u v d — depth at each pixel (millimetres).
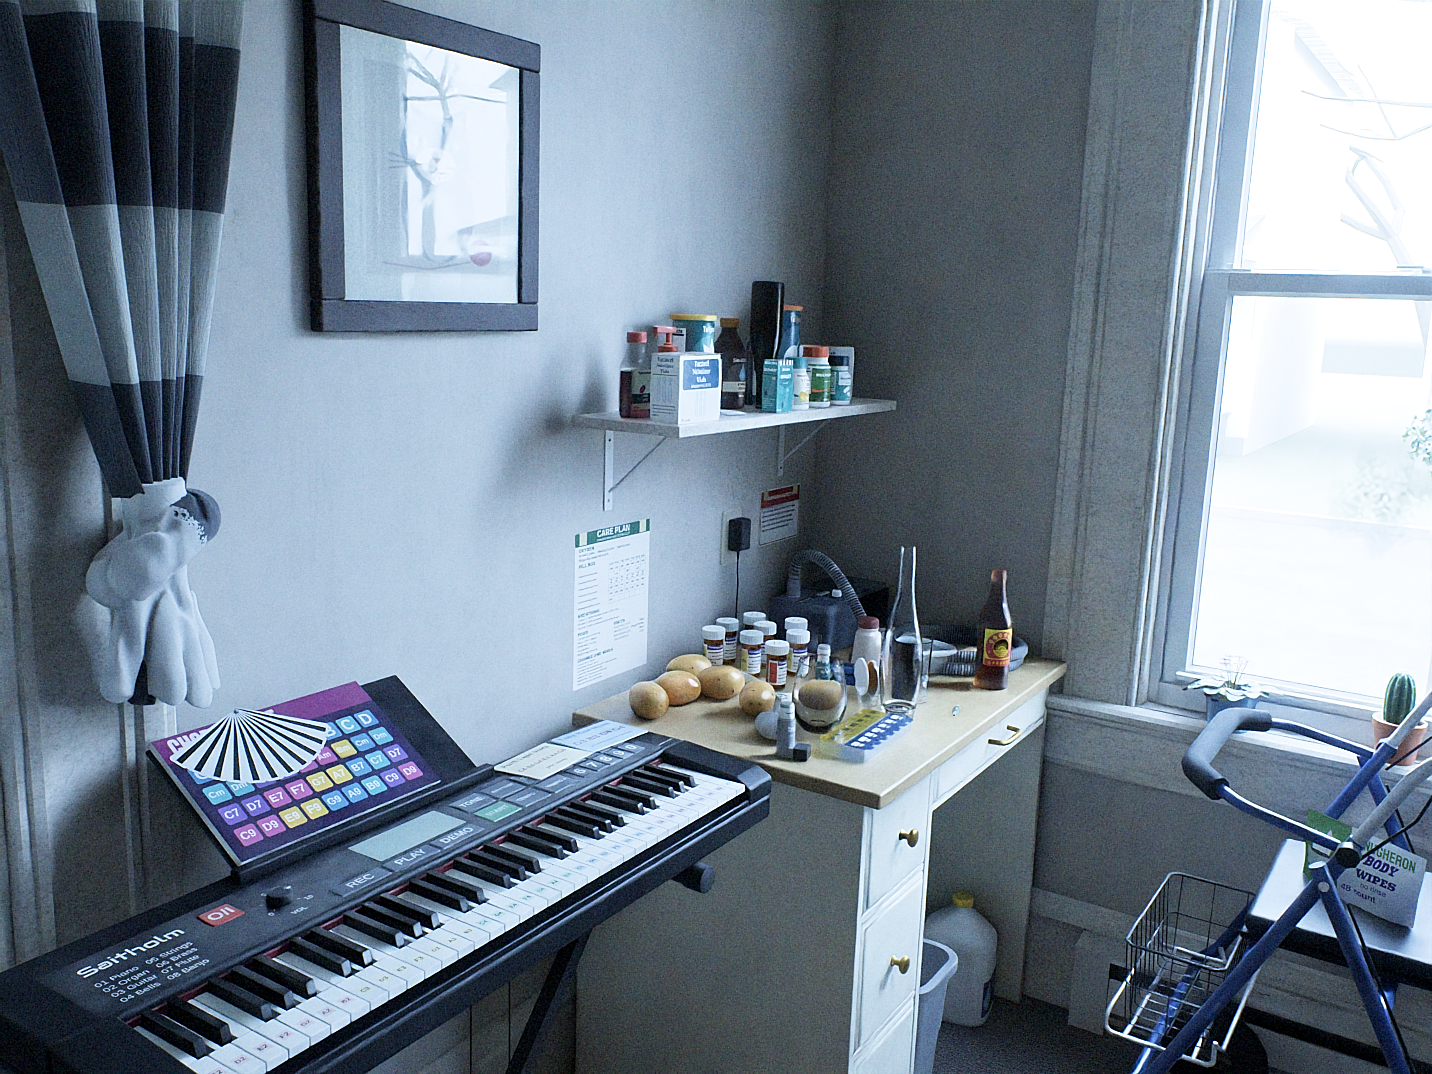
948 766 2077
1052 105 2394
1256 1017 2402
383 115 1629
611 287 2102
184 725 1519
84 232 1241
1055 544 2486
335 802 1484
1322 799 2283
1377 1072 2239
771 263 2525
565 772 1682
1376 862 1854
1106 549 2441
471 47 1732
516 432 1951
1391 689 2183
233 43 1354
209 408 1490
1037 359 2480
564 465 2060
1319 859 1934
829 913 1877
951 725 2093
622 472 2197
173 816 1493
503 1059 2103
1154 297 2323
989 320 2524
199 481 1492
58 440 1325
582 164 1999
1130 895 2529
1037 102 2409
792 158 2540
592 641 2187
